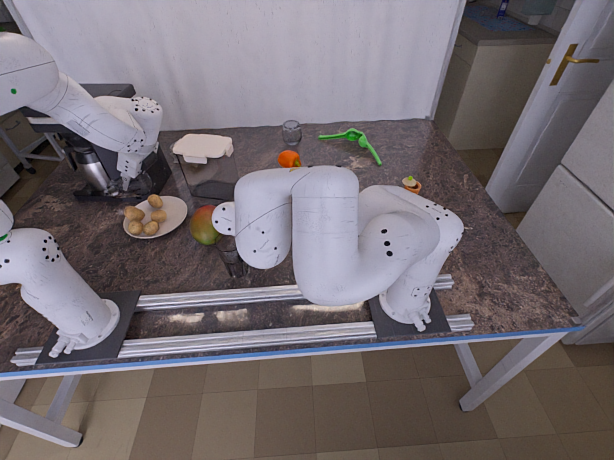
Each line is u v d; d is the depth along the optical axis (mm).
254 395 1407
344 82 1429
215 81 1378
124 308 792
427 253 475
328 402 1383
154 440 1291
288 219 455
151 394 1416
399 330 741
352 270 373
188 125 1512
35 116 920
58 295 619
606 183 1251
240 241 444
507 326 783
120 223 1064
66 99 572
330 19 1242
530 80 2421
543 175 1993
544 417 1332
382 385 1430
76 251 977
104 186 1137
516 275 891
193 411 1365
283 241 449
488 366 1484
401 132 1477
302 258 375
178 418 1347
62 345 695
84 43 1244
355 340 762
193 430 1315
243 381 1450
